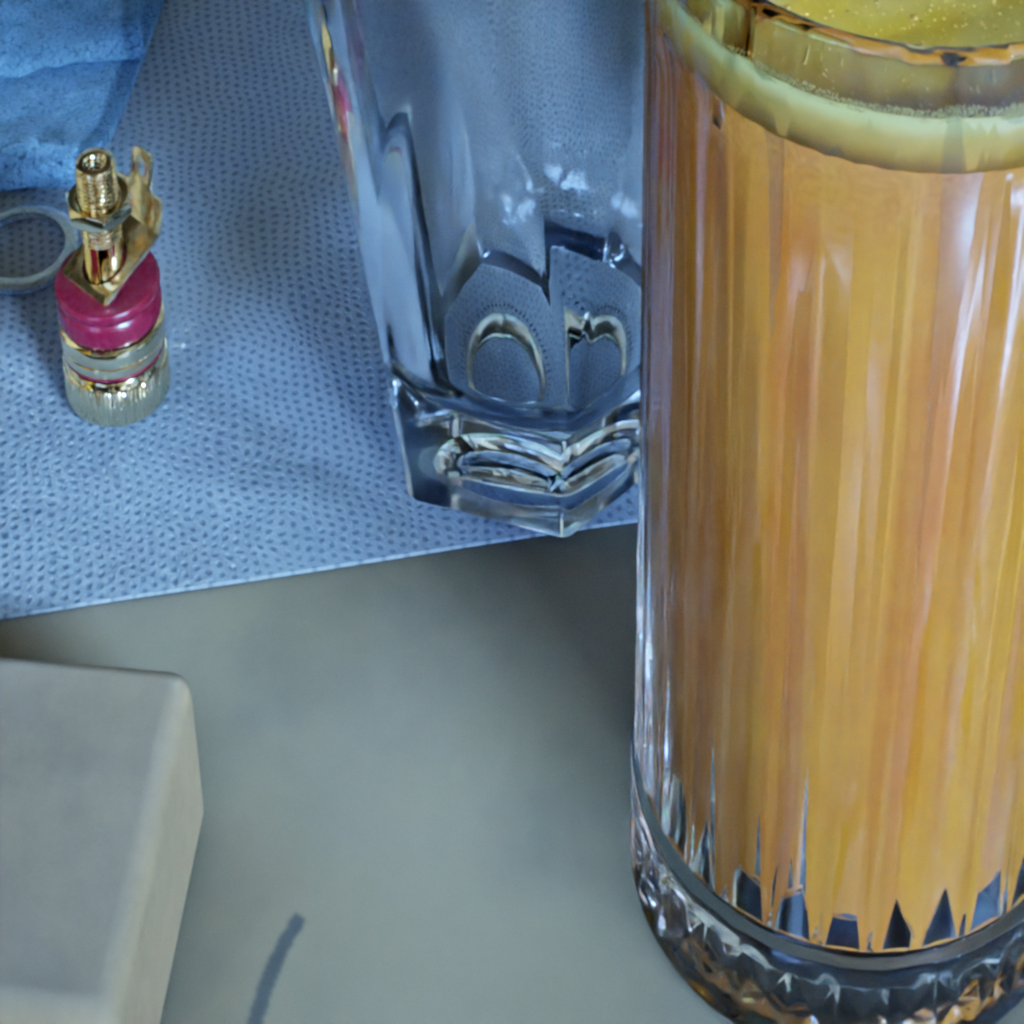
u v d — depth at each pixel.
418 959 0.437
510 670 0.479
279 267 0.551
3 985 0.397
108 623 0.488
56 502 0.507
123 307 0.506
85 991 0.396
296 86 0.591
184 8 0.612
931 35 0.348
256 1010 0.431
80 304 0.506
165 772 0.426
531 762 0.465
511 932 0.441
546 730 0.469
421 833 0.455
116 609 0.490
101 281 0.507
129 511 0.505
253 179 0.570
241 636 0.485
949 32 0.349
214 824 0.457
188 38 0.604
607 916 0.443
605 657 0.480
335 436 0.517
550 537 0.500
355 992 0.433
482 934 0.441
